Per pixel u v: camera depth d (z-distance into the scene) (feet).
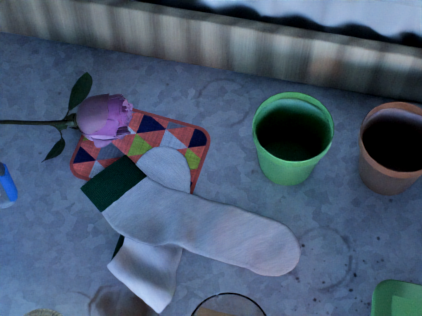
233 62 3.564
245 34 3.371
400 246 3.223
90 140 3.439
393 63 3.341
